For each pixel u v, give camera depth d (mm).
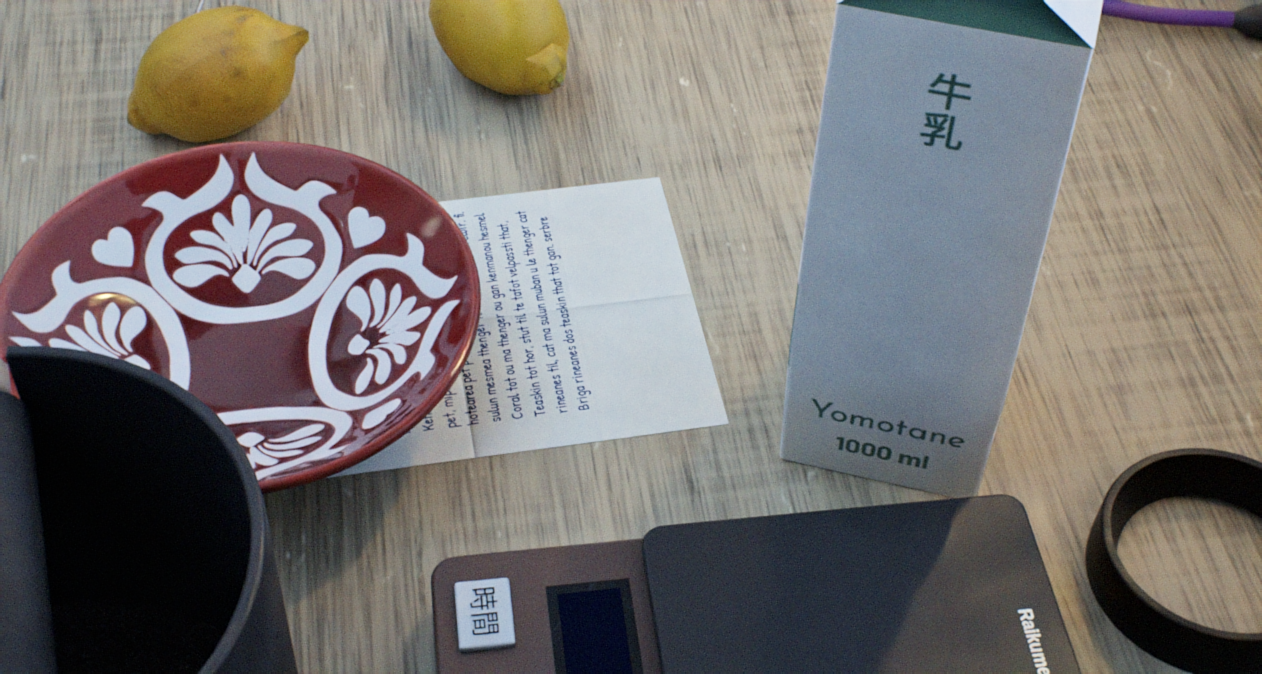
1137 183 744
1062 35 493
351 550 619
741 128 760
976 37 499
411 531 624
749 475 643
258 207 683
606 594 582
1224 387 674
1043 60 498
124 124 753
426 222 666
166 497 538
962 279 562
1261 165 752
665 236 718
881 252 562
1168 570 621
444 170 740
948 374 593
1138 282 708
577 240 715
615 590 583
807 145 754
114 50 782
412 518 628
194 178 681
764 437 654
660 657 561
